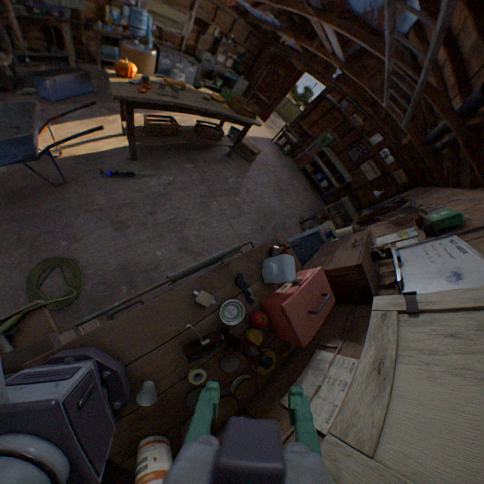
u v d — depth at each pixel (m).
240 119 1.340
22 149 0.375
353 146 2.534
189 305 0.391
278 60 2.308
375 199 2.735
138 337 0.289
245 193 1.994
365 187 2.798
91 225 0.896
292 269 0.480
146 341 0.295
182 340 0.343
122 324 0.280
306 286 0.486
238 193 1.917
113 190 1.065
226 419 0.283
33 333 0.280
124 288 0.917
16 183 0.545
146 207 1.205
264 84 3.042
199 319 0.390
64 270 0.701
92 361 0.178
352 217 2.256
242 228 1.738
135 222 1.113
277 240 0.686
